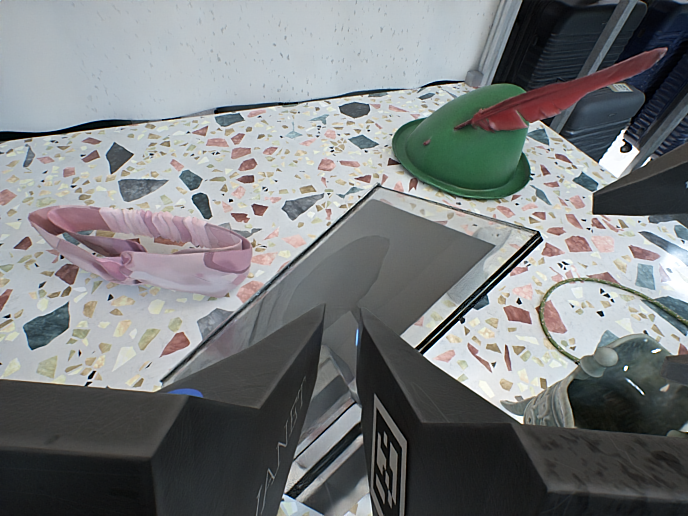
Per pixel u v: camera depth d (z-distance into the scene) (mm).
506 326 404
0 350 344
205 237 383
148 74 569
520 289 440
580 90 401
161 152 566
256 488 52
